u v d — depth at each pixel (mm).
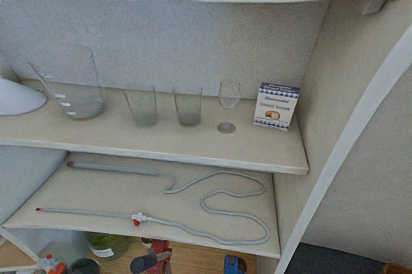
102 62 694
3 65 716
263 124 591
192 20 580
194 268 1135
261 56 612
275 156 517
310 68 562
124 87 739
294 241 608
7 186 757
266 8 542
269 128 589
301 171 497
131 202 800
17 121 611
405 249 1061
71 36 659
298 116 615
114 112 642
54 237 964
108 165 925
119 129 588
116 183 860
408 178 813
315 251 1158
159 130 585
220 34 591
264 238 708
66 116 628
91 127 594
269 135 569
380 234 1033
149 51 649
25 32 678
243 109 652
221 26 579
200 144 546
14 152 759
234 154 521
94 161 941
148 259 486
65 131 583
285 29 564
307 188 498
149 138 563
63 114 634
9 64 753
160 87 719
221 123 605
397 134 711
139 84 724
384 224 987
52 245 963
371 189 873
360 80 337
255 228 730
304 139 546
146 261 470
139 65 681
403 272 1001
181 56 644
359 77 341
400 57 295
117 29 625
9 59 742
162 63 666
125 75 710
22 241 841
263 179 868
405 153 751
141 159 946
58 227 756
